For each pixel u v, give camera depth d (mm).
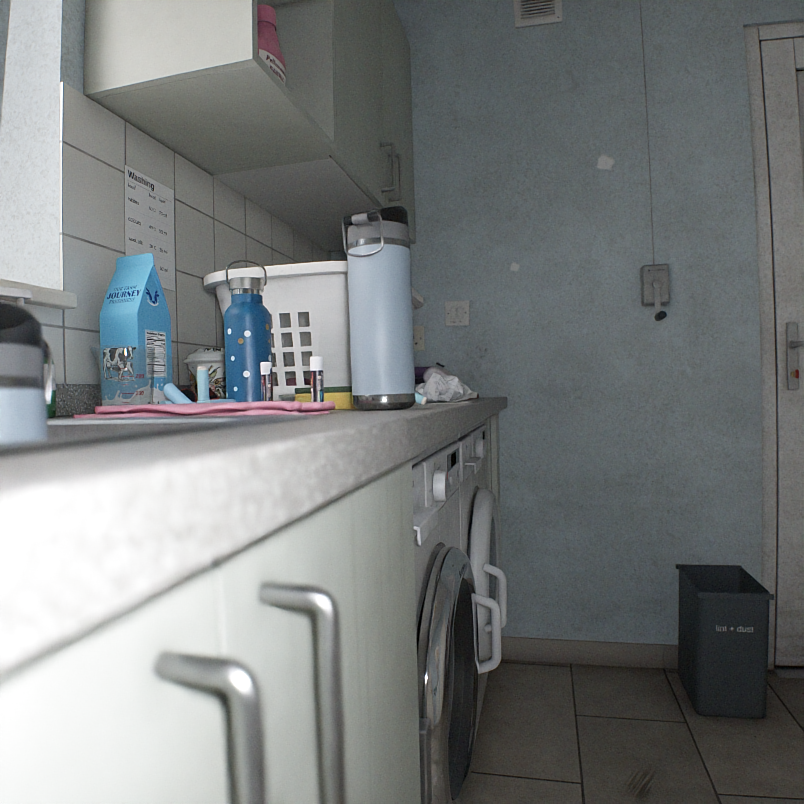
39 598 127
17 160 901
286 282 969
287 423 431
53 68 881
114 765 185
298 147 1177
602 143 1845
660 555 1835
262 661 291
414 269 2002
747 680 1511
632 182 1826
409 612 612
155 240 1107
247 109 1007
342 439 331
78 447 252
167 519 174
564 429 1897
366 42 1450
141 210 1066
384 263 685
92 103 941
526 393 1923
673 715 1557
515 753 1425
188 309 1215
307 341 1413
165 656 210
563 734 1498
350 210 1603
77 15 909
